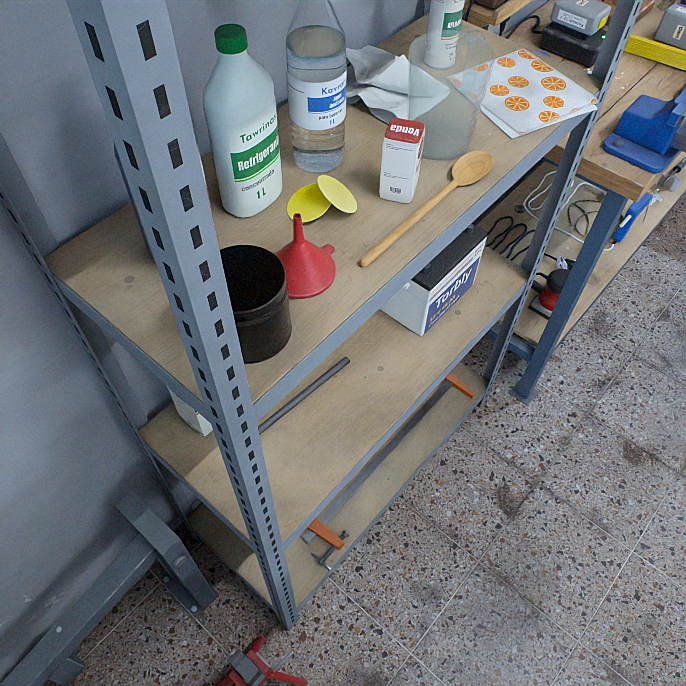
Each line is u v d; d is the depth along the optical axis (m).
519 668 1.543
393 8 1.161
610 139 1.285
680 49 1.441
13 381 0.950
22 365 0.946
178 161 0.414
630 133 1.271
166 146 0.400
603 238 1.400
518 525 1.749
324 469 1.201
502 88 1.066
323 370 1.331
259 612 1.614
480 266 1.505
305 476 1.192
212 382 0.617
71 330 0.984
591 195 2.207
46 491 1.163
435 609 1.620
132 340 0.762
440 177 0.938
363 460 1.228
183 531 1.701
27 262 0.851
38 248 0.828
